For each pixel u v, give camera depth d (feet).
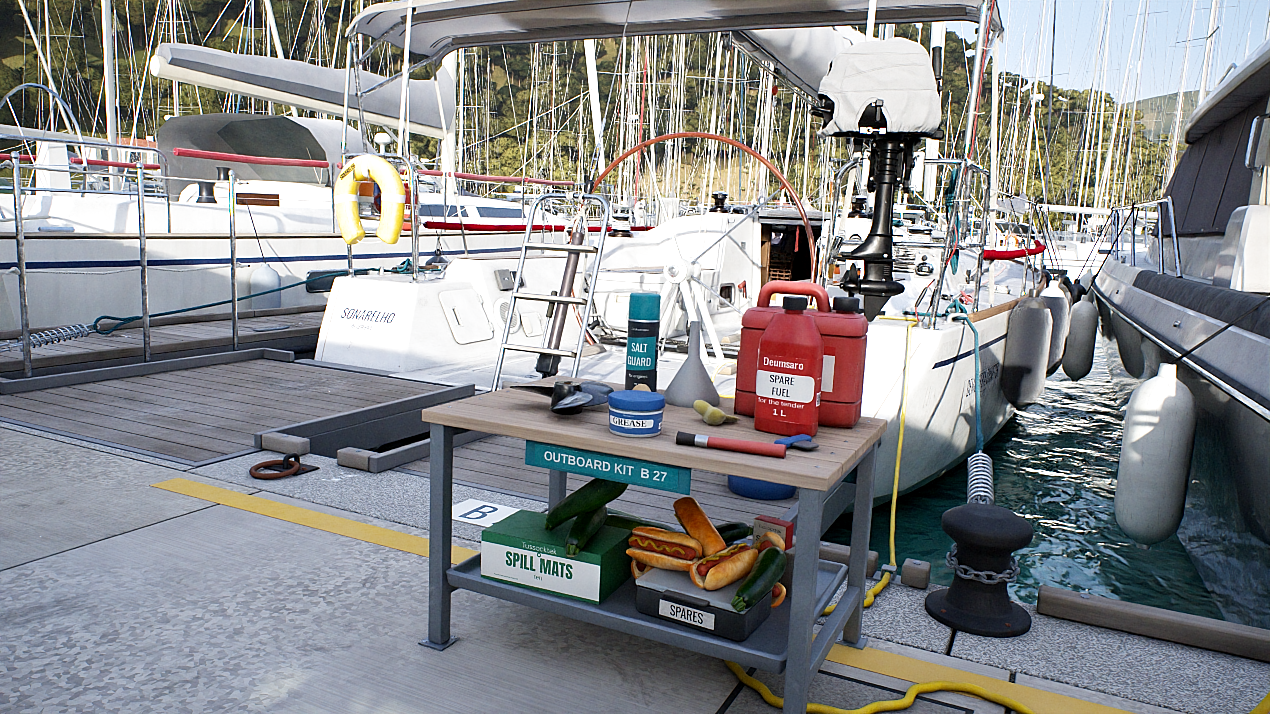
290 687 4.748
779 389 4.809
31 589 5.785
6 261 17.580
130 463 8.653
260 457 9.066
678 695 4.847
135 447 9.234
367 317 15.224
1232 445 9.552
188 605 5.659
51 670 4.808
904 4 13.581
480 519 7.486
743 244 23.776
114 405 11.058
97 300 19.238
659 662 5.203
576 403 4.869
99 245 19.068
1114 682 5.214
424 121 36.371
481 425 4.901
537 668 5.068
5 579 5.917
